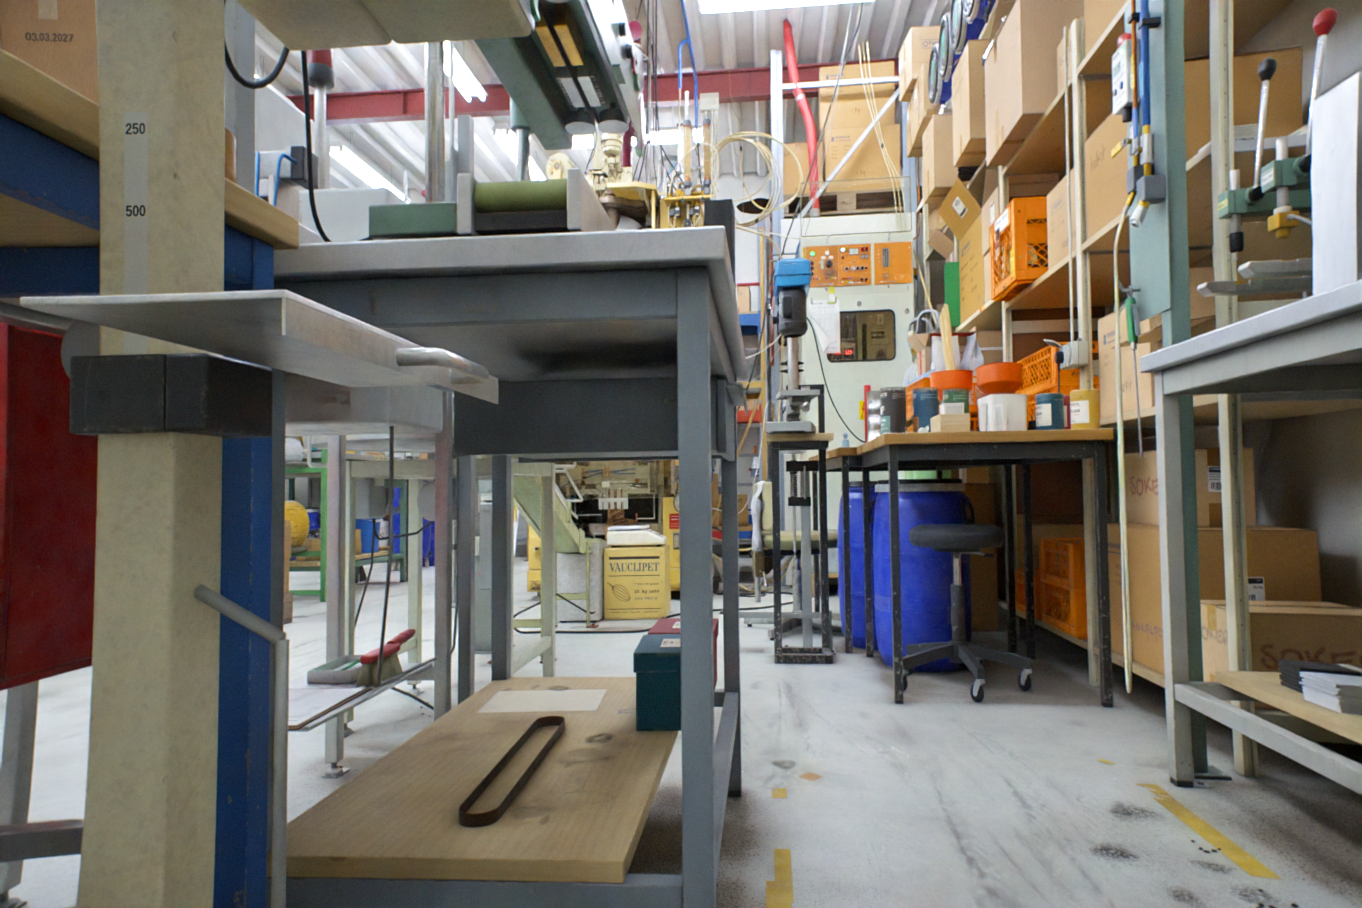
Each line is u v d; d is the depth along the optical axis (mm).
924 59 5845
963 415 2969
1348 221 1522
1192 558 2179
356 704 1824
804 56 7368
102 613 636
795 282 3607
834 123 6636
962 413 2986
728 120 8578
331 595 2268
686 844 1048
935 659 3101
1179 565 2101
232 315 503
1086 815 1907
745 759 2321
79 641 1480
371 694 1894
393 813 1238
